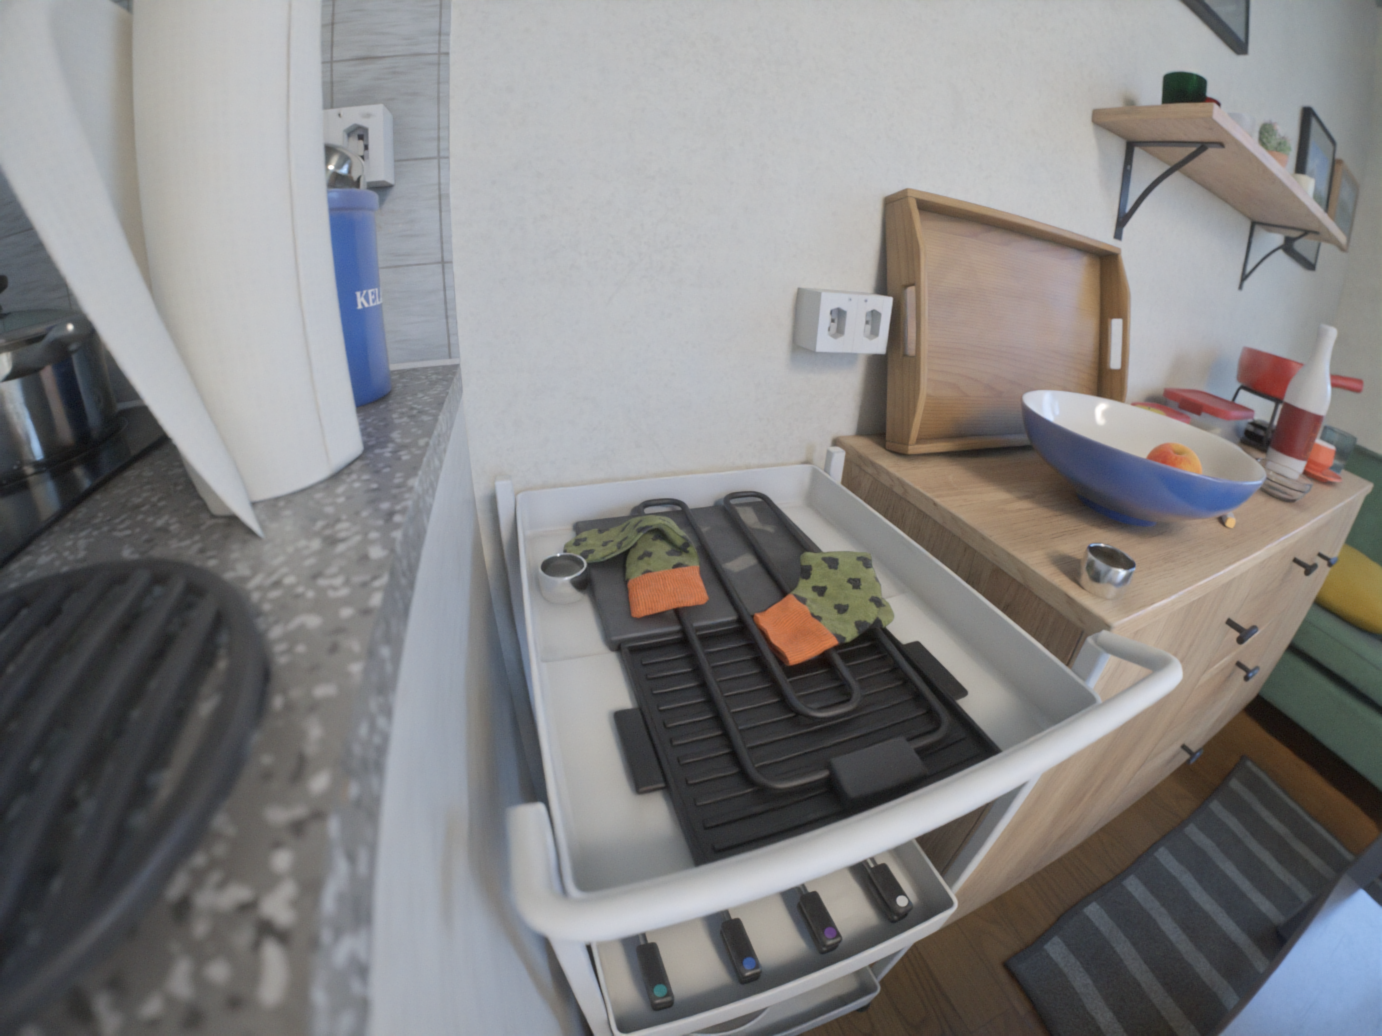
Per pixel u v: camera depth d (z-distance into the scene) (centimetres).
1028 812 50.0
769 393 64.8
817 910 46.5
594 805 30.3
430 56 37.6
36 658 9.5
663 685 39.1
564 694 38.7
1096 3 52.1
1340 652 82.3
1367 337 111.1
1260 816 84.6
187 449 16.6
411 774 17.0
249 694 10.5
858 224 58.6
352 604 16.6
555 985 41.6
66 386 24.9
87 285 12.1
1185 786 98.0
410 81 38.0
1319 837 74.6
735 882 16.7
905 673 39.5
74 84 11.0
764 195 54.0
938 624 47.4
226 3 13.2
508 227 47.8
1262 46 63.3
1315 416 60.7
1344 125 83.5
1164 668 25.9
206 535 19.7
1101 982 62.7
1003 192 62.2
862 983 62.6
